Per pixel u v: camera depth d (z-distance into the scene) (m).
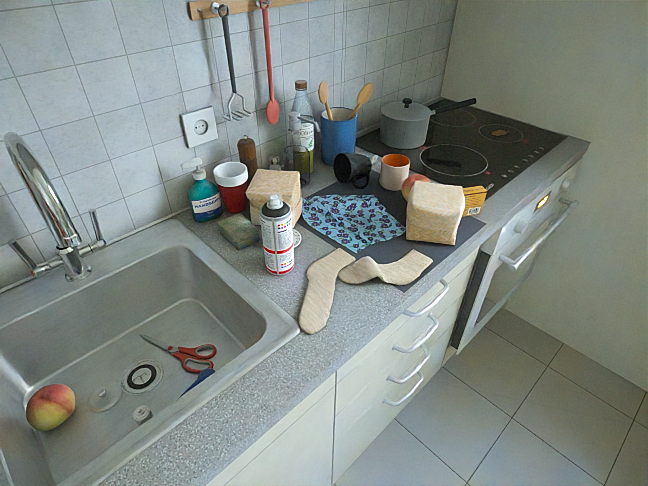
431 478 1.415
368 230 1.009
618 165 1.385
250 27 0.984
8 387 0.814
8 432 0.679
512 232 1.211
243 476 0.779
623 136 1.338
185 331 0.990
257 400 0.671
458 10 1.542
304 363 0.725
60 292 0.856
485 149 1.356
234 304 0.896
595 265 1.593
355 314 0.813
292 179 1.017
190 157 1.033
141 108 0.891
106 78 0.816
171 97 0.927
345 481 1.407
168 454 0.604
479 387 1.683
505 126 1.498
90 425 0.810
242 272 0.906
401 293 0.857
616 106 1.316
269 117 1.109
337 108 1.261
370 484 1.400
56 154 0.816
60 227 0.631
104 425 0.810
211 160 1.081
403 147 1.350
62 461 0.757
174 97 0.932
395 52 1.408
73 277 0.878
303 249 0.967
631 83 1.262
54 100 0.771
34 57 0.720
